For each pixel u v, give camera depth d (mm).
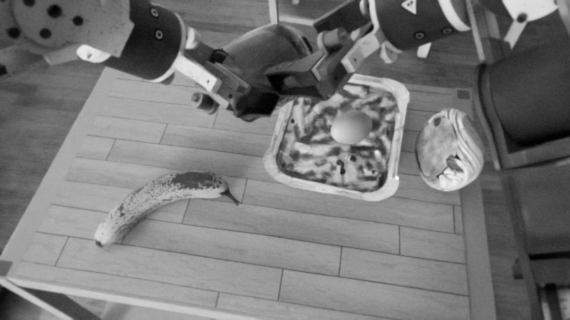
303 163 548
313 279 501
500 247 1444
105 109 656
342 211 550
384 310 480
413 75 1905
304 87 345
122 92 675
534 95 224
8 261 521
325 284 497
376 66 1941
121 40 269
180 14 2178
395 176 524
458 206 551
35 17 229
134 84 685
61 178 588
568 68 211
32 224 549
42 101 1858
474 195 561
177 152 608
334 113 597
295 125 585
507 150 239
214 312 484
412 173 581
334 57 288
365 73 1917
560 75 214
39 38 236
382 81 618
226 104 299
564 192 209
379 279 500
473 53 1977
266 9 2188
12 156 1695
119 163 599
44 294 586
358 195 538
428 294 489
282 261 514
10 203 1574
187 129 631
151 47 293
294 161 555
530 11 245
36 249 529
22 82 1925
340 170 541
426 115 638
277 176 531
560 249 207
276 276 504
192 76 307
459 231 532
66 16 240
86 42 255
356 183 529
